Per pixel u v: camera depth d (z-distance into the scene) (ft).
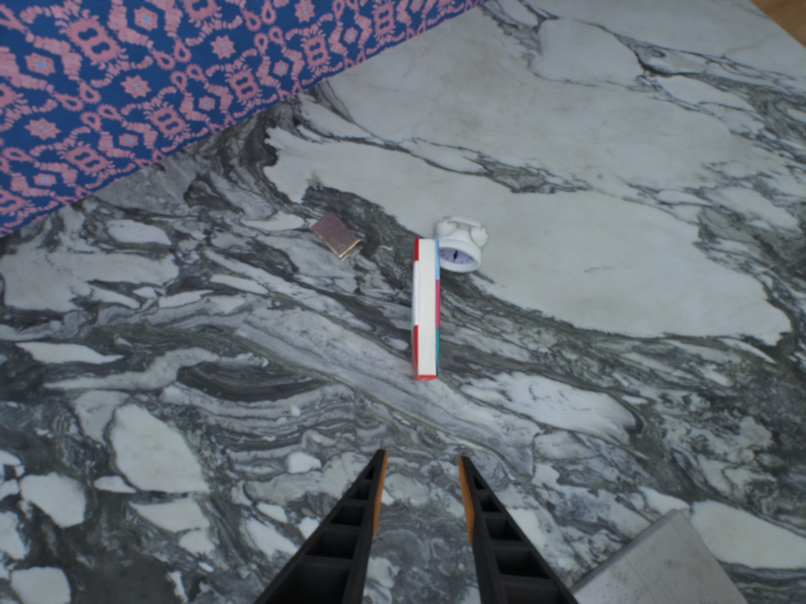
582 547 1.620
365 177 2.146
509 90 2.305
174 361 1.866
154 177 2.164
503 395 1.801
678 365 1.829
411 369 1.841
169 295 1.963
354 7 2.035
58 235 2.069
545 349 1.859
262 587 1.594
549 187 2.113
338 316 1.920
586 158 2.163
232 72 1.977
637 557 1.562
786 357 1.833
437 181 2.133
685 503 1.662
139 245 2.046
